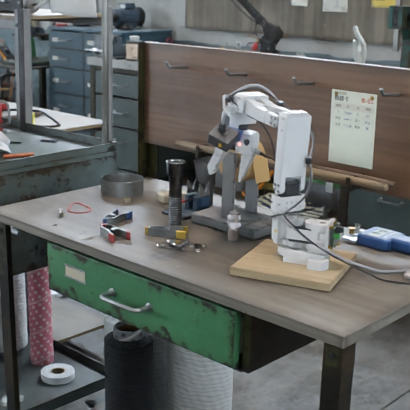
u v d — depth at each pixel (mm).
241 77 1821
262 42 4201
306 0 4276
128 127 4430
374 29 4036
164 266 1464
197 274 1428
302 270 1412
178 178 1657
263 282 1397
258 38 4175
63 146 2207
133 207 1829
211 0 4726
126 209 1812
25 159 1964
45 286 2350
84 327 2849
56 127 2607
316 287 1366
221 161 1679
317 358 2923
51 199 1878
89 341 3020
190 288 1394
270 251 1506
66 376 2304
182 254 1529
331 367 1235
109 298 1556
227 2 4648
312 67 1687
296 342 1449
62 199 1880
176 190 1662
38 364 2405
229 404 1898
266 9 4469
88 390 2264
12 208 1800
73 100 5145
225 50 1839
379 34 4022
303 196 1420
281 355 1423
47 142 2256
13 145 2209
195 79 1917
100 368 2390
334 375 1233
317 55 4335
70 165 2067
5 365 1892
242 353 1434
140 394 1819
